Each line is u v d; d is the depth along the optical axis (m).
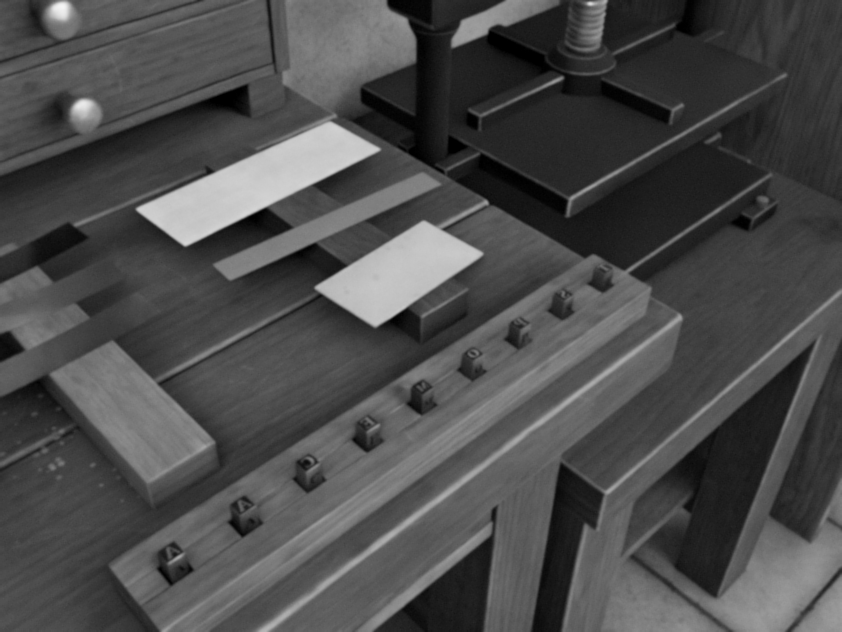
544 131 0.829
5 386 0.456
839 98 1.100
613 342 0.521
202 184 0.595
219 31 0.638
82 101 0.562
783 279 0.936
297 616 0.397
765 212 0.994
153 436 0.435
